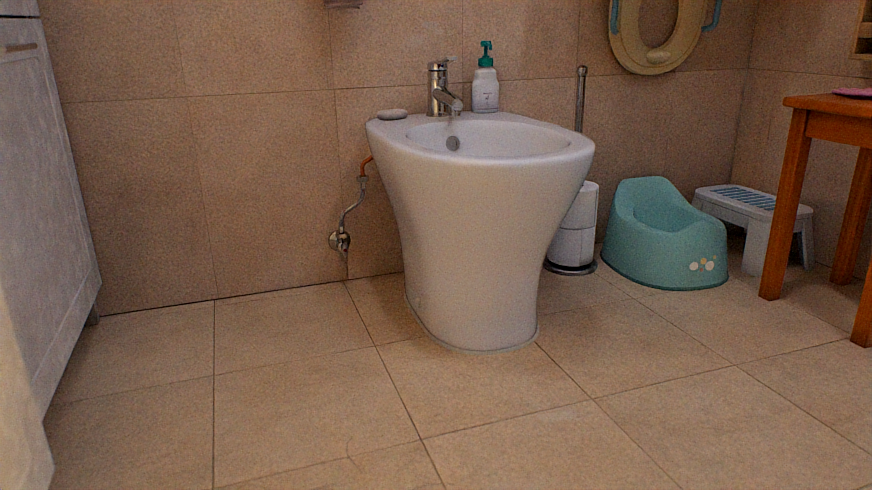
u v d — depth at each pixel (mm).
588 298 1360
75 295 1068
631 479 827
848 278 1396
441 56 1373
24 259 848
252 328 1253
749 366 1087
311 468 857
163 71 1200
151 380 1076
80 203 1185
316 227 1409
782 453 871
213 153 1281
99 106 1183
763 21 1594
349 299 1376
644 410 971
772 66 1586
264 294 1408
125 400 1020
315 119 1327
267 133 1304
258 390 1041
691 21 1513
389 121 1271
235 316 1305
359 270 1481
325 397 1019
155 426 953
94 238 1259
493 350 1143
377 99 1358
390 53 1334
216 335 1227
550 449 887
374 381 1061
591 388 1031
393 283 1455
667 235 1374
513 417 961
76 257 1106
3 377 629
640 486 814
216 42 1214
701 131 1683
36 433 697
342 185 1396
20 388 669
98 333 1243
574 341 1181
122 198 1252
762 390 1017
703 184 1748
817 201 1512
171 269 1332
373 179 1416
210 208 1316
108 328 1263
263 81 1267
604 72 1523
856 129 1101
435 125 1251
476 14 1368
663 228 1572
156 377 1085
